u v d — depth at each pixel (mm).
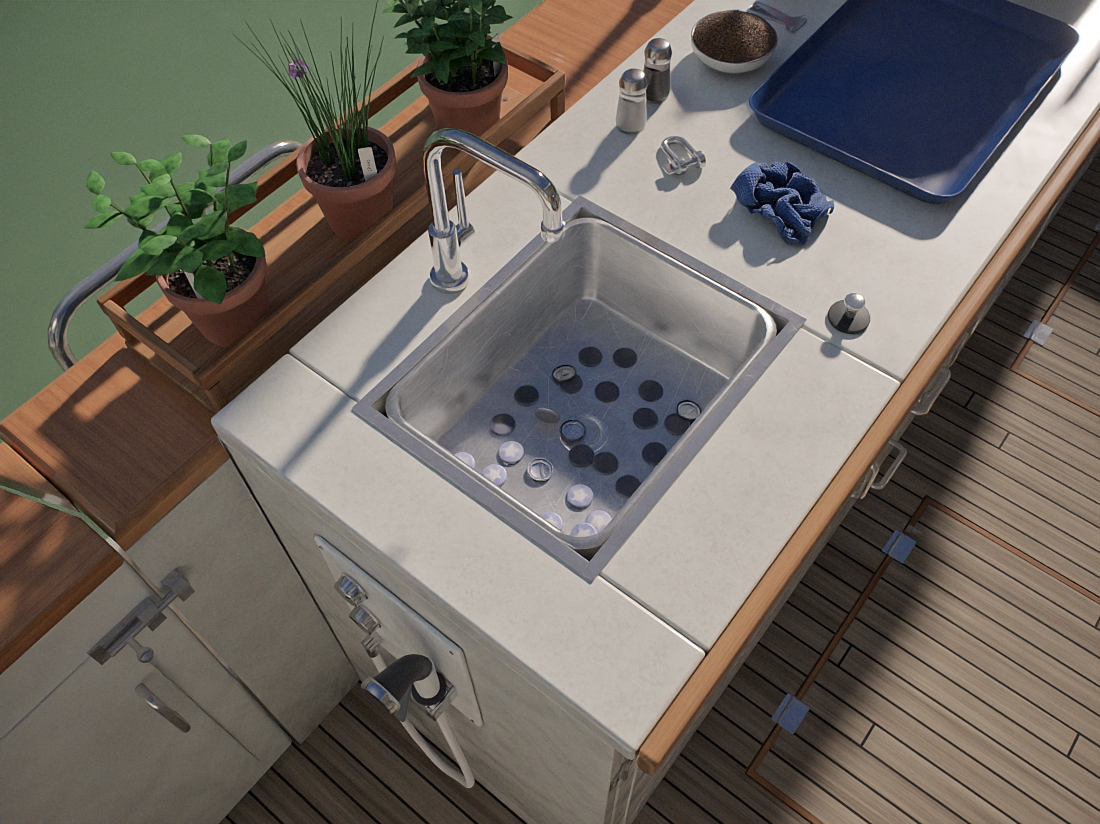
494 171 1303
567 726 937
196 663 1297
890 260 1151
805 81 1329
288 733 1748
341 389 1067
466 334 1115
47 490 1059
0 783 1086
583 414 1212
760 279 1139
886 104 1299
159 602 1138
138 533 1055
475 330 1128
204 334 1132
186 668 1283
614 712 864
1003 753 1701
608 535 959
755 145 1265
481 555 951
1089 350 2178
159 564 1115
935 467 2020
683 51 1375
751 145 1265
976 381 2138
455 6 1220
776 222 1152
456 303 1128
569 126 1293
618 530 960
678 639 900
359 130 1160
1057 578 1879
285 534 1227
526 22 1501
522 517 970
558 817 1376
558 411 1216
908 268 1143
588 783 1064
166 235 952
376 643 1235
